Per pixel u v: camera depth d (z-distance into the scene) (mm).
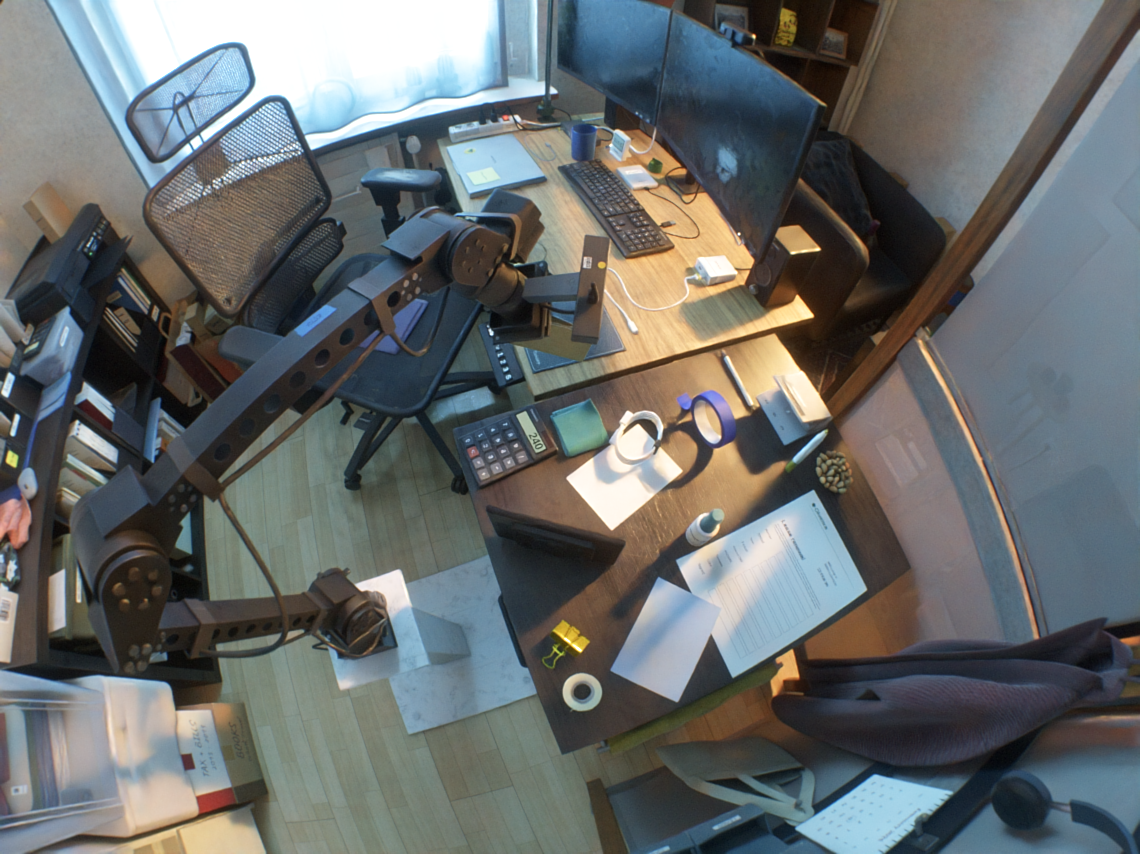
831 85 1502
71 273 802
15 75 424
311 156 962
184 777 674
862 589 675
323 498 1485
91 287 906
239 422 278
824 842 360
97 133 738
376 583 739
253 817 921
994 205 414
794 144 543
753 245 736
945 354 598
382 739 1126
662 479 766
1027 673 306
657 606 667
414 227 379
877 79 1545
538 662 624
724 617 659
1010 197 382
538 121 1366
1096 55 178
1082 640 256
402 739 1133
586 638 644
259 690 1148
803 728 711
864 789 432
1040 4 626
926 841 263
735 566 698
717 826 482
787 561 701
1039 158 313
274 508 1455
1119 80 530
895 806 350
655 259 1022
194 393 1627
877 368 763
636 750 1149
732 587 682
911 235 1454
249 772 950
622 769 1120
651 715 589
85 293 876
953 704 368
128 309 1185
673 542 717
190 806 633
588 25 953
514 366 902
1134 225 221
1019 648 329
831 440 812
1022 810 193
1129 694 216
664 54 810
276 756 1048
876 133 1736
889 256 1607
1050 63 729
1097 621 241
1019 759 281
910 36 1229
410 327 1136
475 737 1154
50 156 673
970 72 1071
